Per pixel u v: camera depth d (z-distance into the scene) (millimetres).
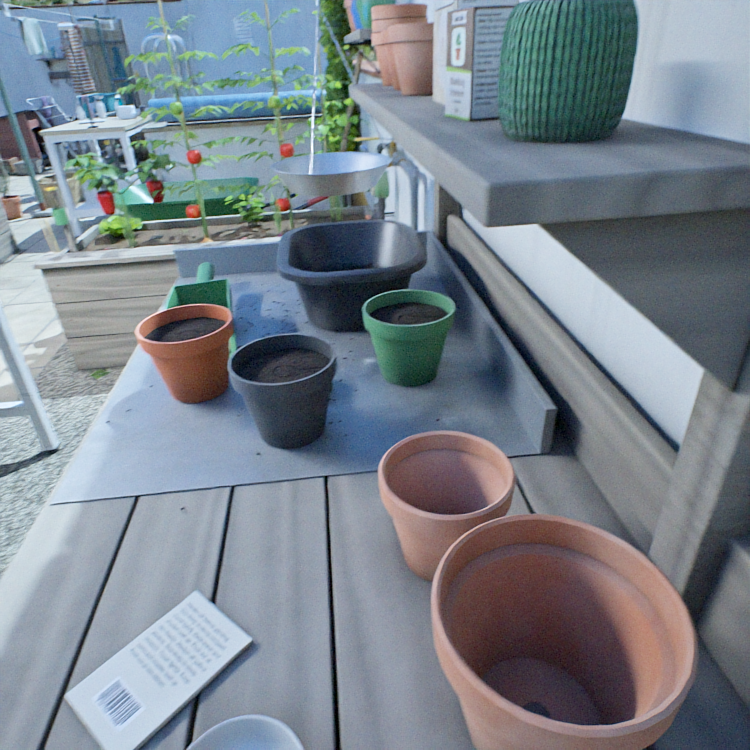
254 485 587
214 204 3184
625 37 293
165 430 679
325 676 403
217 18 6171
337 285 835
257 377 616
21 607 468
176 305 909
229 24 6211
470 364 784
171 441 659
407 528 435
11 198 5446
